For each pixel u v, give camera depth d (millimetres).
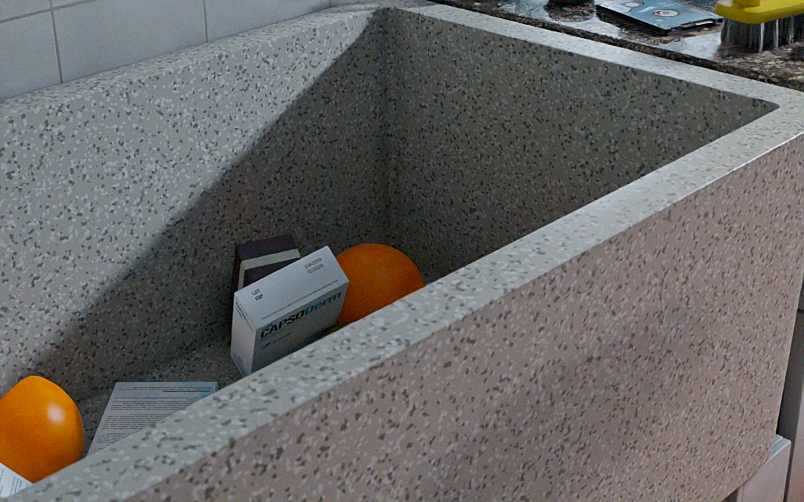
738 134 913
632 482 896
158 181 1093
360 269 1122
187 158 1108
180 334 1157
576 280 756
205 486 580
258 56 1135
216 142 1127
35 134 994
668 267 834
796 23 1113
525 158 1167
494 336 711
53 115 1001
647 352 850
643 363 851
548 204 1164
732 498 1059
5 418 927
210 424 594
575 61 1093
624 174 1092
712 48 1095
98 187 1050
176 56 1101
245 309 993
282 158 1189
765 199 906
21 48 1010
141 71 1066
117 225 1074
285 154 1190
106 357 1103
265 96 1153
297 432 614
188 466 567
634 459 887
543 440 788
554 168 1146
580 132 1112
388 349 652
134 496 549
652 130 1057
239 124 1140
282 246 1106
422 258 1309
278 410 603
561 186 1146
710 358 924
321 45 1186
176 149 1097
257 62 1136
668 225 816
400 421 673
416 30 1219
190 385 1060
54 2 1019
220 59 1105
